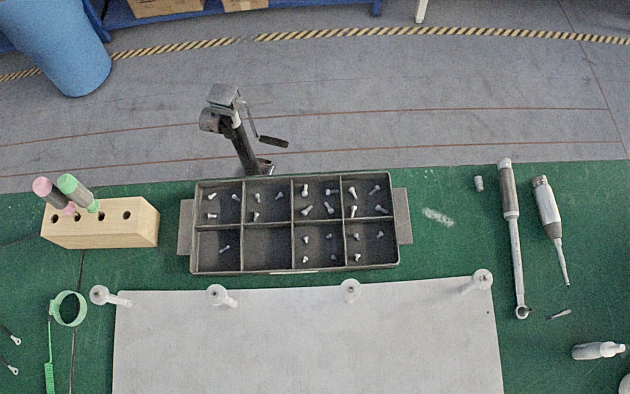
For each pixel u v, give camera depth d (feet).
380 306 2.073
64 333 2.077
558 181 2.344
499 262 2.167
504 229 2.240
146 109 5.862
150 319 2.076
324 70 6.000
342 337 2.018
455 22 6.357
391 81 5.882
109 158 5.554
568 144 5.391
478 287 1.771
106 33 6.356
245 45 6.271
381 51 6.120
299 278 2.178
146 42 6.437
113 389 1.926
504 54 6.066
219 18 6.561
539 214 2.234
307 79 5.942
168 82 6.047
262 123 5.665
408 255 2.206
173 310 2.094
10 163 5.622
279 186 2.379
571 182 2.339
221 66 6.117
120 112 5.870
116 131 5.734
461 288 2.051
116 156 5.561
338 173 2.305
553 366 1.924
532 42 6.174
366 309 2.069
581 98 5.710
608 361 1.905
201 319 2.073
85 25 5.270
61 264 2.242
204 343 2.023
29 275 2.218
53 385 1.936
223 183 2.339
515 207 2.191
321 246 2.230
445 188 2.353
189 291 2.133
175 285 2.181
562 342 1.970
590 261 2.137
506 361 1.955
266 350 2.003
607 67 5.967
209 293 1.804
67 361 2.013
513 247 2.139
